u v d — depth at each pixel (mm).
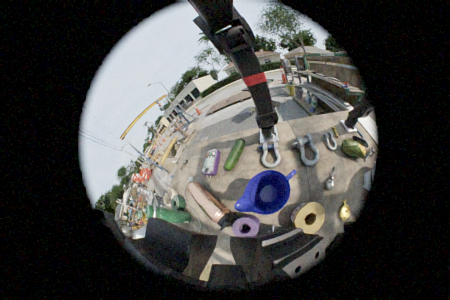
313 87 593
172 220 151
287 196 97
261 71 111
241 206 125
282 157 247
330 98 333
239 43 64
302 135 237
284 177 122
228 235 142
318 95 581
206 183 343
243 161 327
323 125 176
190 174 438
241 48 71
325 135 141
